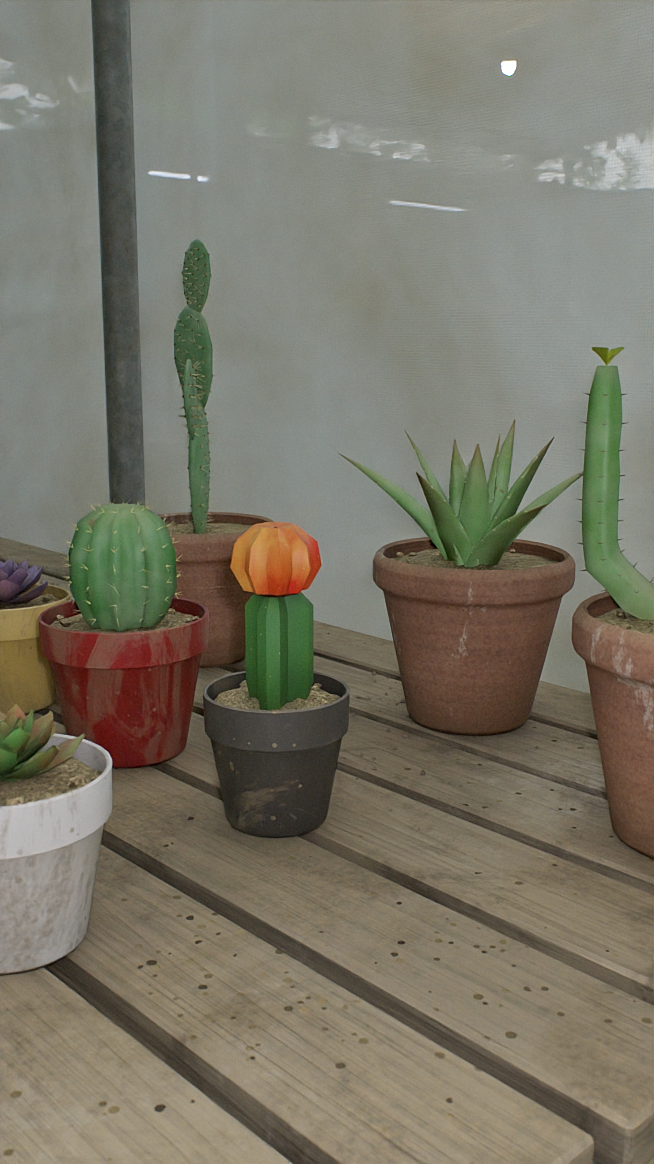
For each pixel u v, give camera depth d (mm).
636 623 560
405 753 691
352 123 1038
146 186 1296
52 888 442
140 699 648
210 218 1220
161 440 1345
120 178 1262
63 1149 352
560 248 904
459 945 471
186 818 595
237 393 1213
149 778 650
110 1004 444
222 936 478
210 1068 397
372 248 1042
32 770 447
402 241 1025
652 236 835
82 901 460
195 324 856
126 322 1295
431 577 682
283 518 1201
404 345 1041
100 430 1440
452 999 433
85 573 656
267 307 1159
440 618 693
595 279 875
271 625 556
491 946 471
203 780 652
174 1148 352
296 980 445
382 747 701
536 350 935
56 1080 384
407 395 1047
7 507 1632
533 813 604
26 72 1449
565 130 886
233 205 1190
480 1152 351
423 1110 370
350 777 652
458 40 938
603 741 558
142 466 1345
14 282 1530
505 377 962
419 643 709
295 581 556
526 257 929
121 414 1315
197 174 1211
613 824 573
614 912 499
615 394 561
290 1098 376
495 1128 362
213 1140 356
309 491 1164
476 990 439
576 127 869
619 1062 395
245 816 571
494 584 674
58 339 1466
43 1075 387
